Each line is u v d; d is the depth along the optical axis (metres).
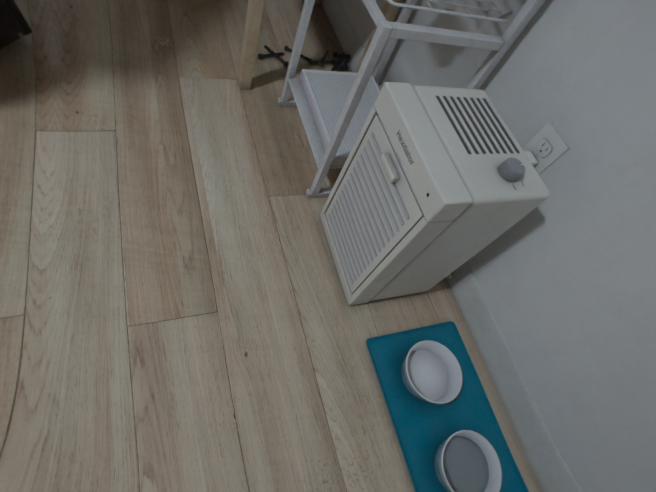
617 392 0.693
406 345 0.934
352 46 1.414
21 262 0.785
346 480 0.755
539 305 0.819
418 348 0.922
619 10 0.644
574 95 0.703
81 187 0.906
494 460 0.814
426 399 0.831
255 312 0.873
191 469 0.693
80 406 0.693
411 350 0.879
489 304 0.950
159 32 1.250
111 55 1.141
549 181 0.768
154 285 0.840
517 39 0.797
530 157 0.779
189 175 1.007
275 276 0.931
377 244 0.774
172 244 0.899
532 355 0.848
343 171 0.881
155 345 0.781
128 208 0.913
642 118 0.618
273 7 1.503
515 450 0.881
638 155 0.624
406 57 1.144
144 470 0.672
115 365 0.742
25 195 0.857
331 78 1.143
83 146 0.962
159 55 1.196
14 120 0.944
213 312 0.848
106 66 1.114
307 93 1.107
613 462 0.724
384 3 1.122
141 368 0.753
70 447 0.661
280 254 0.965
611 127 0.653
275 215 1.020
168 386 0.750
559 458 0.808
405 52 1.146
